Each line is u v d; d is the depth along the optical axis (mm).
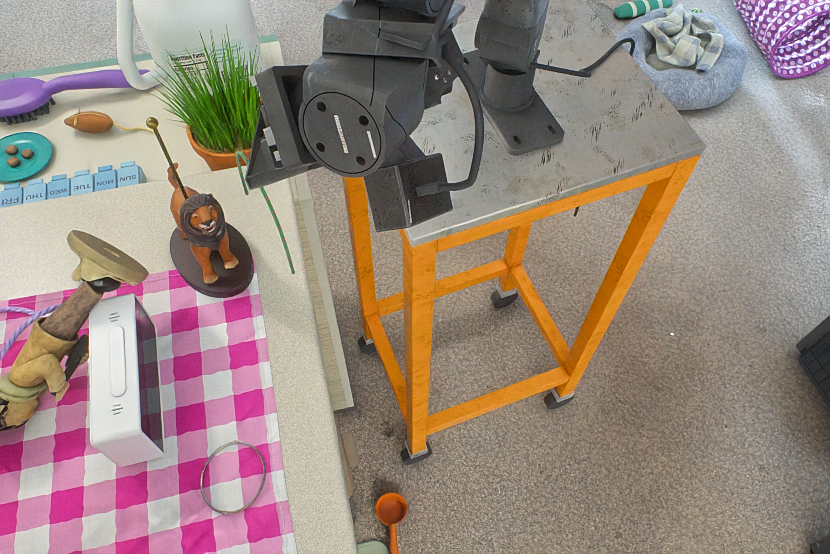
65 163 921
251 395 633
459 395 1608
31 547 562
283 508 577
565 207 824
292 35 2318
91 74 959
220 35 849
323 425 618
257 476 592
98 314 598
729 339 1688
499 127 831
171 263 714
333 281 1781
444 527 1446
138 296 691
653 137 835
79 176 874
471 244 1845
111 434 540
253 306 684
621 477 1503
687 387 1618
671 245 1842
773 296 1754
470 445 1542
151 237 732
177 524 571
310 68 391
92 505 579
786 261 1813
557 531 1442
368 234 1237
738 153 2022
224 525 570
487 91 842
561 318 1720
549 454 1531
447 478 1502
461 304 1743
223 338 665
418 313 906
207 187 770
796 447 1541
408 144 490
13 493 585
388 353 1442
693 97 2025
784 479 1502
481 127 430
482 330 1702
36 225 741
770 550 1423
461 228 771
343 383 1420
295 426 617
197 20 825
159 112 974
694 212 1903
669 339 1688
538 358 1660
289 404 629
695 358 1660
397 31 405
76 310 583
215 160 828
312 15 2376
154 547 561
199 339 664
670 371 1641
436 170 501
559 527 1446
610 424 1569
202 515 574
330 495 584
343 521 572
